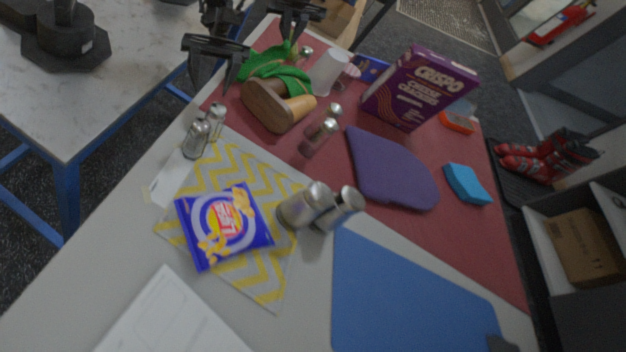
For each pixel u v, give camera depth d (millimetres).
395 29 3298
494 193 816
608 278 1402
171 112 1716
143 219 537
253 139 724
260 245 532
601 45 2644
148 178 591
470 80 737
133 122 1604
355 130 801
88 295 445
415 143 874
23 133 566
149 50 802
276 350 462
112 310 441
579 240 1550
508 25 3748
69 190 631
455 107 1000
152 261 497
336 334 495
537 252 1599
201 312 458
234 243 510
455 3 4413
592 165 2043
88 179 1341
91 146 606
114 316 437
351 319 516
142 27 859
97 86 676
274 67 795
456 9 4249
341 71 896
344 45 2285
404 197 694
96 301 443
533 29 3327
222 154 670
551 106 2989
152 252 506
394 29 3291
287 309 503
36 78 647
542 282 1543
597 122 3002
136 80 719
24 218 1049
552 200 1704
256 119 770
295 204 555
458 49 3364
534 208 1772
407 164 772
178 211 534
